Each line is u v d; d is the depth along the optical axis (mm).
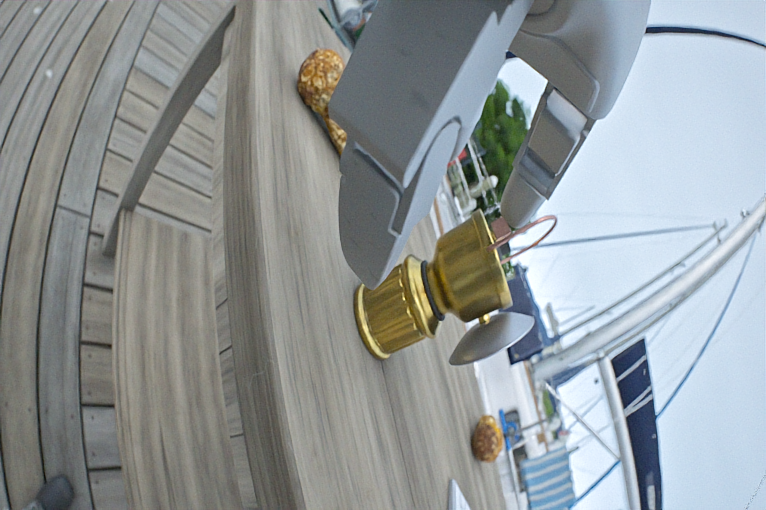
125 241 551
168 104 429
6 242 310
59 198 509
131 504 375
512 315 206
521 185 142
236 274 168
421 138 54
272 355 145
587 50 55
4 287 295
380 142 59
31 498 222
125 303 517
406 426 252
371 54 57
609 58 51
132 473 407
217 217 264
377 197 74
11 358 286
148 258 606
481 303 199
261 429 141
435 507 248
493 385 2465
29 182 398
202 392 646
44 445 320
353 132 63
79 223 574
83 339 526
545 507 1582
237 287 165
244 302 160
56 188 500
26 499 205
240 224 173
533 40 71
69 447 391
